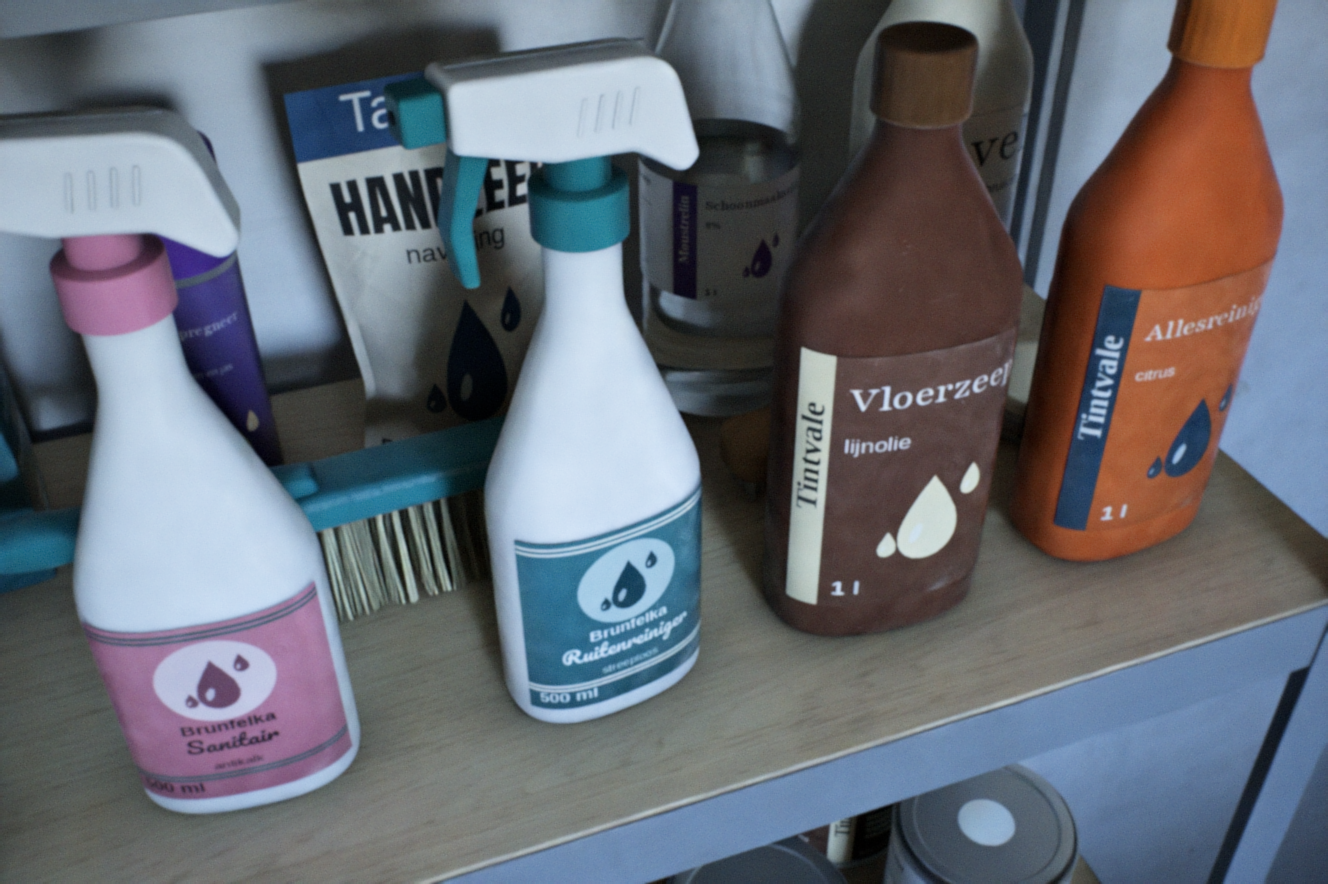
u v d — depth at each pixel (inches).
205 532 17.02
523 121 15.49
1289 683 26.61
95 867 19.11
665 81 16.13
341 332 29.38
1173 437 22.62
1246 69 19.41
